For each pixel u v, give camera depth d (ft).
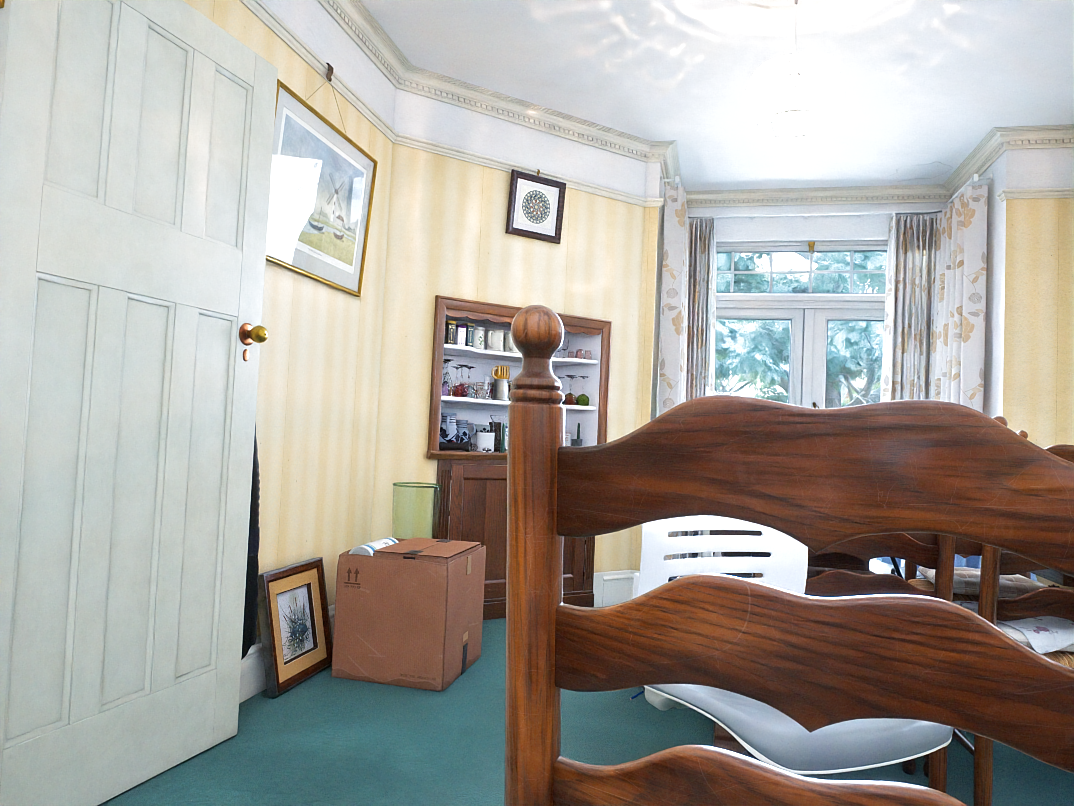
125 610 5.992
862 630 1.416
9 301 4.988
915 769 7.018
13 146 4.977
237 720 7.193
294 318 8.982
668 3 9.393
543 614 1.711
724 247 16.709
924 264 15.404
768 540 5.681
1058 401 12.332
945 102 11.688
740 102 12.060
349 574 9.032
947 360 13.938
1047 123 12.230
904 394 15.050
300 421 9.195
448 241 11.955
